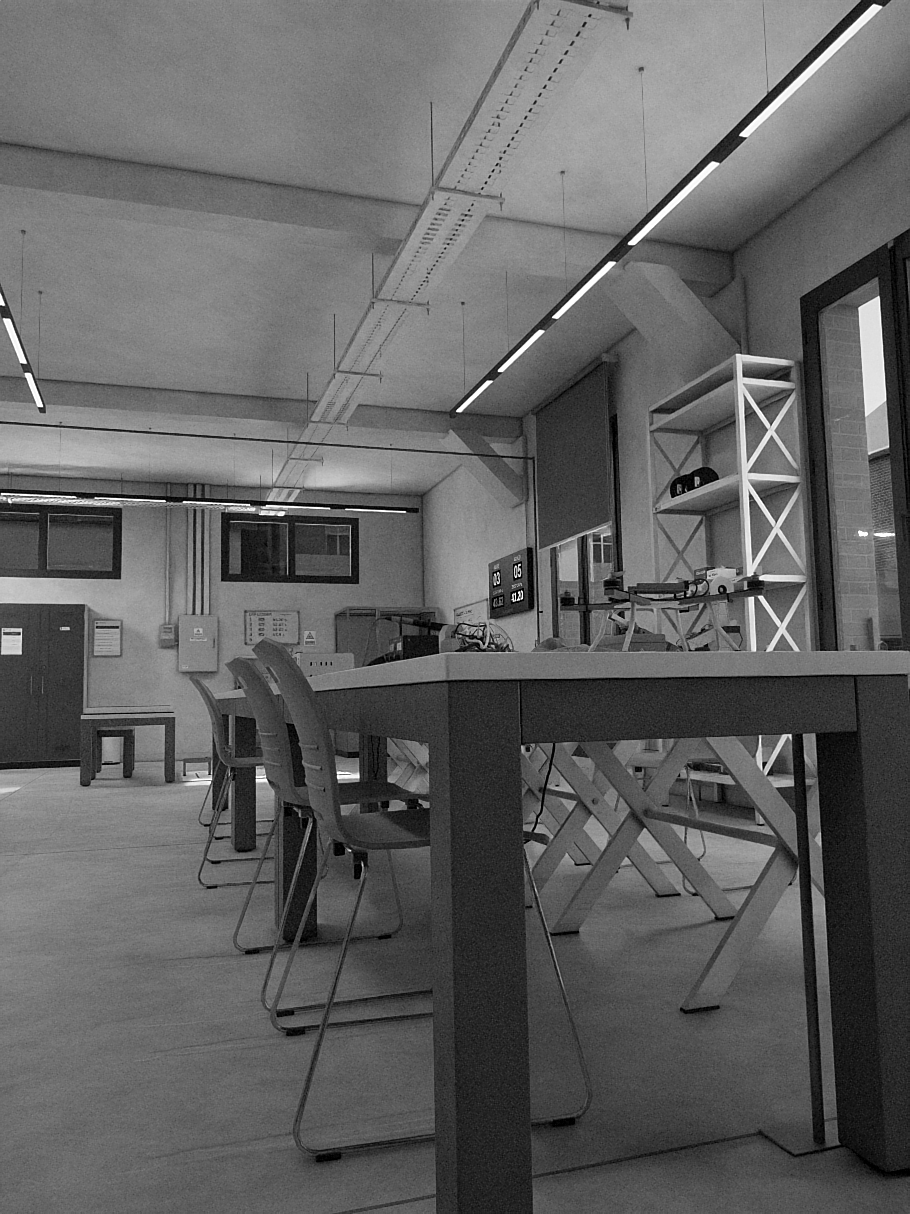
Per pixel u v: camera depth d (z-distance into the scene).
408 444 10.188
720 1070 1.723
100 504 11.304
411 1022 2.012
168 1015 2.088
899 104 4.438
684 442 6.416
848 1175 1.341
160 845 4.605
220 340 7.162
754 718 1.328
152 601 11.534
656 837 2.823
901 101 4.416
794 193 5.212
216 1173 1.382
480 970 1.166
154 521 11.635
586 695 1.250
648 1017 2.014
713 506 5.939
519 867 1.195
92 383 8.057
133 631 11.430
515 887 1.191
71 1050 1.887
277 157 4.770
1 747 10.420
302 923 1.940
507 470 9.084
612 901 3.154
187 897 3.356
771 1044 1.845
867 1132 1.355
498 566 9.712
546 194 5.172
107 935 2.825
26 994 2.261
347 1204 1.290
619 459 7.318
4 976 2.416
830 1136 1.449
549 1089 1.655
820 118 4.534
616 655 1.264
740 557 5.785
